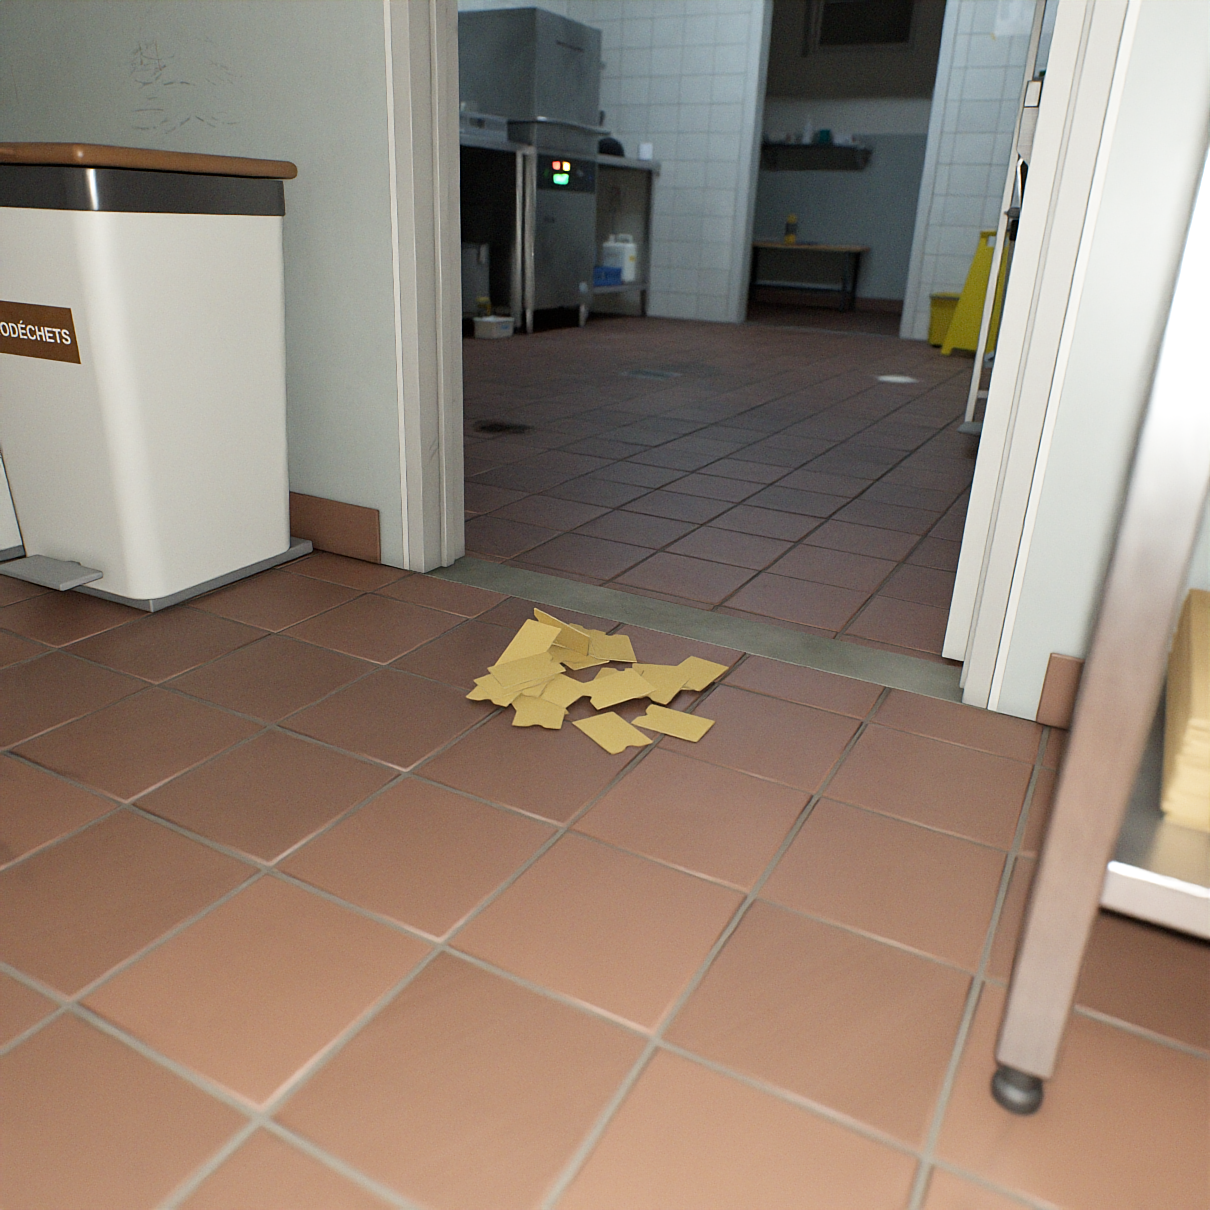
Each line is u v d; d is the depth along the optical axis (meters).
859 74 6.974
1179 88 1.027
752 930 0.893
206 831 1.001
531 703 1.279
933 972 0.851
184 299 1.429
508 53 4.749
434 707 1.268
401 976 0.824
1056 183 1.145
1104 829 0.622
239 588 1.634
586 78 5.096
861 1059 0.759
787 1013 0.801
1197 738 0.658
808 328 6.054
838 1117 0.711
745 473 2.510
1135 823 0.677
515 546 1.893
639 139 6.117
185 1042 0.750
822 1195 0.652
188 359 1.460
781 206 7.500
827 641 1.517
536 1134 0.687
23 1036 0.751
